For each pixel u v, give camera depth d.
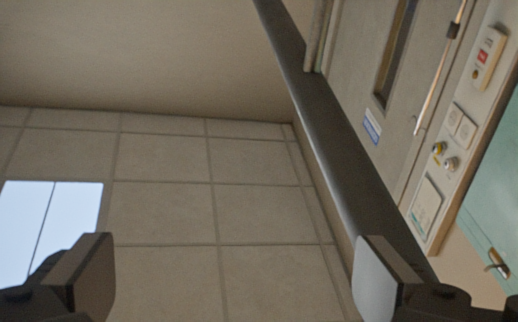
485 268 1.443
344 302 2.552
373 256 0.132
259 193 3.174
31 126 3.295
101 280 0.125
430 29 1.924
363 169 0.280
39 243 2.495
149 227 2.735
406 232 0.240
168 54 3.465
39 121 3.368
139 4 3.215
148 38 3.366
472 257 1.619
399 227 0.242
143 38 3.360
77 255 0.116
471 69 1.511
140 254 2.562
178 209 2.901
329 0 0.347
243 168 3.369
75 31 3.239
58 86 3.448
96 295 0.120
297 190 3.280
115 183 2.987
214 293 2.442
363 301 0.141
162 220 2.800
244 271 2.598
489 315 0.110
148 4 3.226
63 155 3.113
